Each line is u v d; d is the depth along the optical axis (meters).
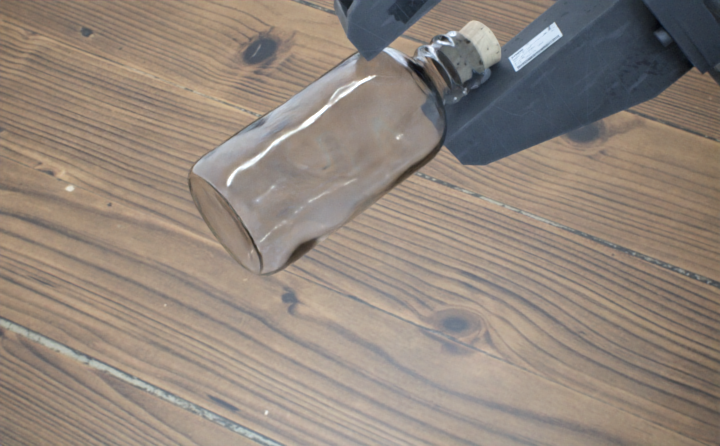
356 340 0.750
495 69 0.461
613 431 0.710
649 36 0.448
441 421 0.719
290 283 0.775
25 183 0.828
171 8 0.907
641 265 0.768
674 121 0.827
